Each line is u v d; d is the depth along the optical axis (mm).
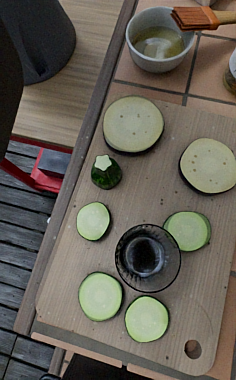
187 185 259
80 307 234
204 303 230
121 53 337
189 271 239
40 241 1163
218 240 246
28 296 255
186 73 322
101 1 542
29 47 438
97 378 317
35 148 1298
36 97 481
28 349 1041
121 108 277
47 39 439
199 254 243
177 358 219
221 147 260
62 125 461
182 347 221
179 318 228
